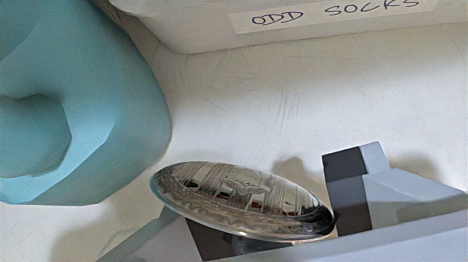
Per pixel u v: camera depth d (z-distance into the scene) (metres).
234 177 0.110
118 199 0.264
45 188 0.186
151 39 0.275
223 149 0.258
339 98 0.252
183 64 0.270
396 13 0.225
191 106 0.265
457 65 0.244
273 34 0.244
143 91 0.217
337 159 0.109
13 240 0.271
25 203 0.193
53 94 0.181
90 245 0.262
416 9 0.222
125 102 0.192
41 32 0.178
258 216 0.094
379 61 0.252
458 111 0.241
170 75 0.270
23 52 0.178
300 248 0.069
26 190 0.186
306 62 0.258
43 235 0.268
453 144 0.238
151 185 0.105
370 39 0.254
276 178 0.121
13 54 0.178
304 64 0.258
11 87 0.179
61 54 0.180
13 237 0.271
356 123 0.249
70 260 0.263
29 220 0.271
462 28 0.247
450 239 0.059
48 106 0.173
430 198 0.081
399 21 0.237
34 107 0.164
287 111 0.256
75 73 0.182
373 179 0.095
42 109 0.167
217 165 0.120
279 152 0.253
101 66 0.185
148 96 0.223
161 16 0.209
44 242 0.267
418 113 0.244
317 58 0.257
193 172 0.110
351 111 0.250
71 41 0.181
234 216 0.093
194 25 0.223
